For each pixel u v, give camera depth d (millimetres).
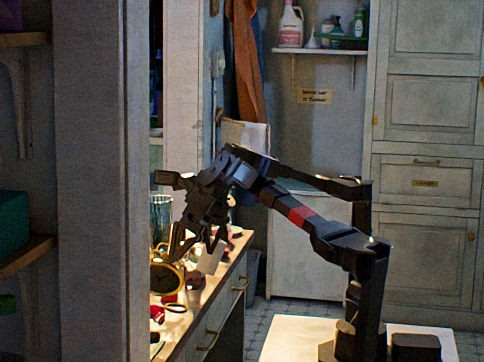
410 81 3716
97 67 1128
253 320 3970
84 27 1120
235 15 3877
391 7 3671
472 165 3735
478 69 3643
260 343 3699
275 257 4192
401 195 3829
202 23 3454
